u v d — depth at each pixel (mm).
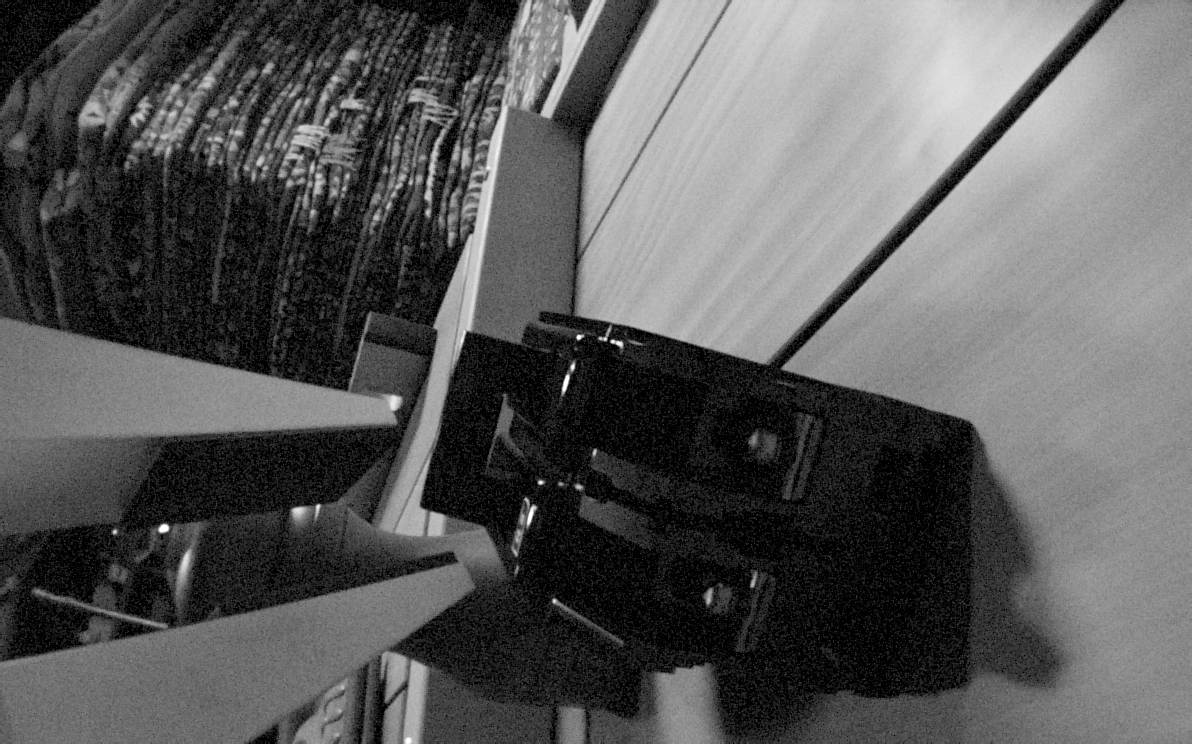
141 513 80
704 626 129
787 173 211
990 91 138
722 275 235
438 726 254
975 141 141
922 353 143
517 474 146
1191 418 87
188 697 60
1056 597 101
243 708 63
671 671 116
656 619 127
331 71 1438
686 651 116
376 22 1573
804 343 188
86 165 1200
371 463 102
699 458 126
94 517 79
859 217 173
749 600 119
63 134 1270
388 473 706
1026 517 110
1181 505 86
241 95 1286
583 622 119
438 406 469
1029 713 99
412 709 265
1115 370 101
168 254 1331
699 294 248
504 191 413
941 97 153
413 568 89
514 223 402
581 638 119
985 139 139
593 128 449
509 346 146
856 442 120
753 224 224
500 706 266
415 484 496
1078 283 111
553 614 124
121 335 1587
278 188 1258
